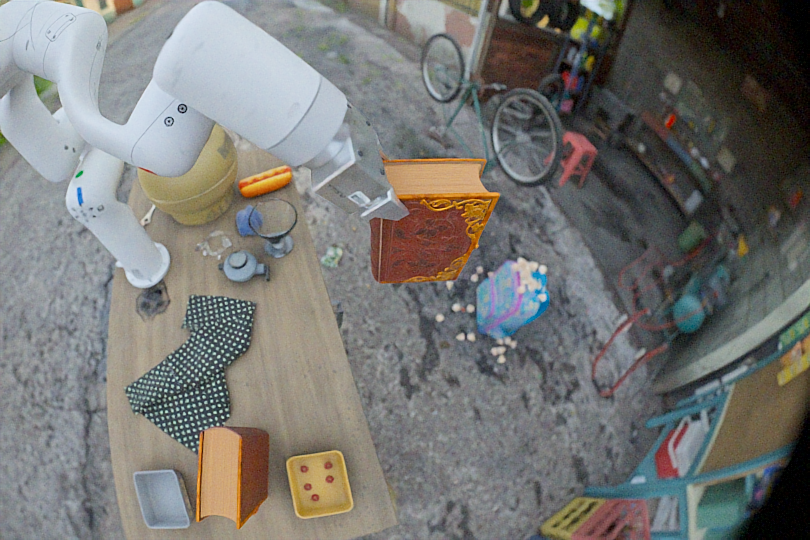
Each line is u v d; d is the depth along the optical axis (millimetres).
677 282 1492
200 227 740
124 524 306
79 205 405
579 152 1933
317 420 473
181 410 471
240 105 175
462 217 297
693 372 687
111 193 459
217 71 154
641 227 1924
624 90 2649
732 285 760
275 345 561
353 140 226
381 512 361
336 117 204
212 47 145
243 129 195
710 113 1201
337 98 205
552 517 746
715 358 526
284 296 625
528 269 1227
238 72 159
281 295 627
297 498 370
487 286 1437
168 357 533
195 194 626
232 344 544
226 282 645
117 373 504
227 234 725
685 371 759
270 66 167
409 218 305
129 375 505
